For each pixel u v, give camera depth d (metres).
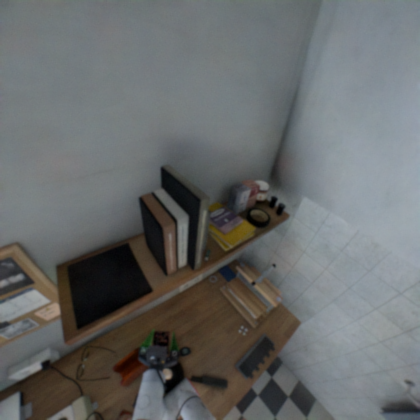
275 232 1.053
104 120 0.332
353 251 0.699
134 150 0.418
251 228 0.651
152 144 0.441
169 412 0.429
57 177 0.328
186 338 0.841
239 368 0.743
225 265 1.273
